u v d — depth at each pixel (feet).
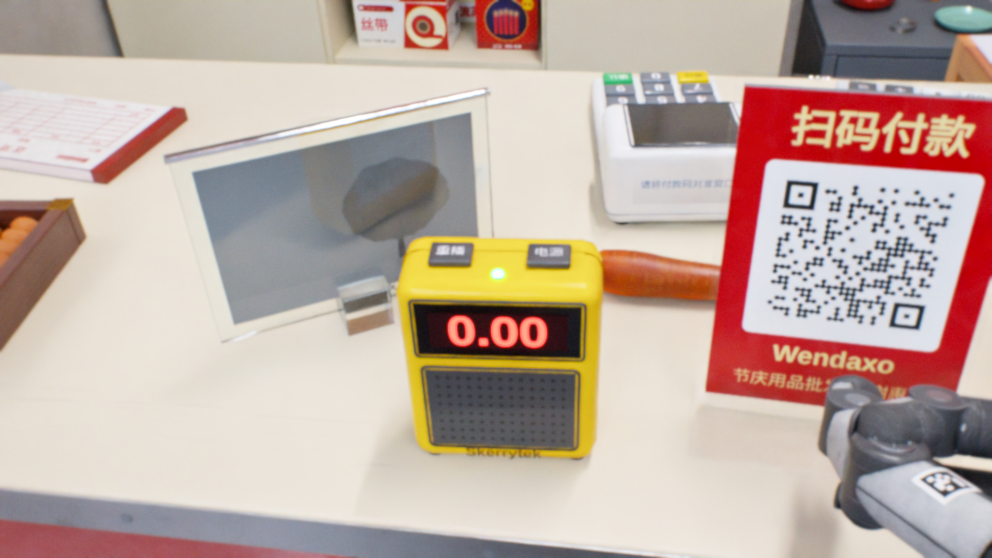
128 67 2.861
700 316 1.782
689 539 1.364
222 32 6.724
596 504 1.422
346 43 7.034
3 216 2.015
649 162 1.927
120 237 2.080
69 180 2.299
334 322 1.806
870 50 6.222
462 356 1.352
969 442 1.102
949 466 1.162
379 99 2.614
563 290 1.276
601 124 2.282
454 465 1.496
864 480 1.064
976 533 0.933
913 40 6.223
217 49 6.815
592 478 1.464
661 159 1.923
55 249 1.950
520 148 2.352
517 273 1.300
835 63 6.315
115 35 7.026
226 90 2.698
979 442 1.102
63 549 1.661
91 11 6.702
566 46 6.396
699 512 1.403
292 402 1.628
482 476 1.475
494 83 2.673
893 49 6.195
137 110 2.523
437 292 1.290
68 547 1.655
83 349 1.766
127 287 1.924
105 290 1.918
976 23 6.364
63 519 1.525
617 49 6.354
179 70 2.828
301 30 6.620
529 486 1.456
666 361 1.681
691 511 1.405
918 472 1.023
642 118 2.020
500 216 2.096
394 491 1.457
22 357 1.753
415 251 1.357
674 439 1.526
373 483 1.472
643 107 2.063
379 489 1.461
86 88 2.744
